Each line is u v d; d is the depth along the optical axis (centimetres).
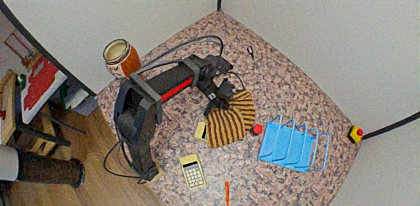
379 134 52.2
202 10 90.8
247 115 68.5
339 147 64.3
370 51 41.0
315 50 65.6
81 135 136.8
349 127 68.1
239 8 86.2
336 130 67.8
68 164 107.4
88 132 138.3
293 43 74.2
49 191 108.5
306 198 56.2
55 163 90.4
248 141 67.1
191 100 74.3
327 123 69.4
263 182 60.3
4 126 56.8
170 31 86.2
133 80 32.1
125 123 30.7
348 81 58.8
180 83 37.6
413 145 25.8
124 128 30.7
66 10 36.4
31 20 26.9
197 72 42.2
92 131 138.9
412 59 24.7
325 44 58.8
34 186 106.8
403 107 35.6
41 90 74.4
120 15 56.4
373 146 52.1
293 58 80.9
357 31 41.6
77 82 59.5
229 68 80.2
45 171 76.0
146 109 27.6
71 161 117.4
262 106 73.1
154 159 64.1
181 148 66.1
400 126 38.6
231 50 85.5
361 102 57.3
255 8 77.4
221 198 58.2
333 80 66.5
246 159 64.2
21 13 22.0
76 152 129.5
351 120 68.5
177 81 36.2
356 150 62.9
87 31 49.4
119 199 115.4
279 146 64.2
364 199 36.4
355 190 45.1
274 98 74.7
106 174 123.5
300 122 69.9
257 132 61.3
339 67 59.3
